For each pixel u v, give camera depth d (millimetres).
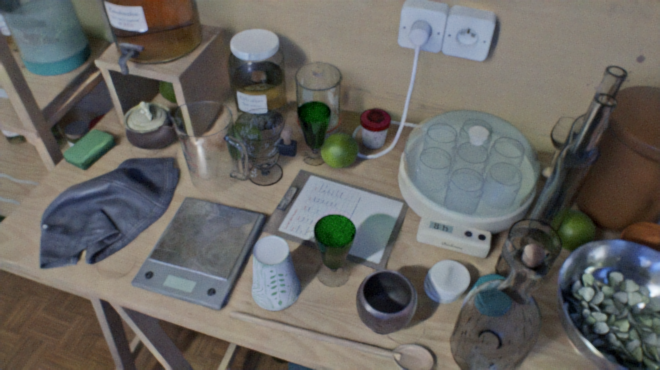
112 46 1011
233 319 792
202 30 1054
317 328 783
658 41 844
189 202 930
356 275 850
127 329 1595
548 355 755
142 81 1114
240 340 772
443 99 1067
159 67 960
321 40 1058
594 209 897
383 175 1011
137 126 1009
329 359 749
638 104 809
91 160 1013
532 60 943
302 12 1025
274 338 771
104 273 846
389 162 1037
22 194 1367
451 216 871
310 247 887
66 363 1513
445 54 953
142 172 997
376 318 709
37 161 1456
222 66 1107
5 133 1470
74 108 1489
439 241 871
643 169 790
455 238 857
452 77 1023
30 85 1109
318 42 1064
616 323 753
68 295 1675
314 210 943
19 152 1482
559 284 729
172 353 1115
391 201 960
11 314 1622
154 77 960
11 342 1555
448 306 812
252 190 980
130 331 1590
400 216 935
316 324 788
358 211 942
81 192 905
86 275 843
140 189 930
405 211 944
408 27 937
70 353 1536
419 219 935
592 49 892
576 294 777
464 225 875
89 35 1257
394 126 1114
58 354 1532
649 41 849
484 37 904
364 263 863
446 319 796
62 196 903
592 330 747
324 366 743
